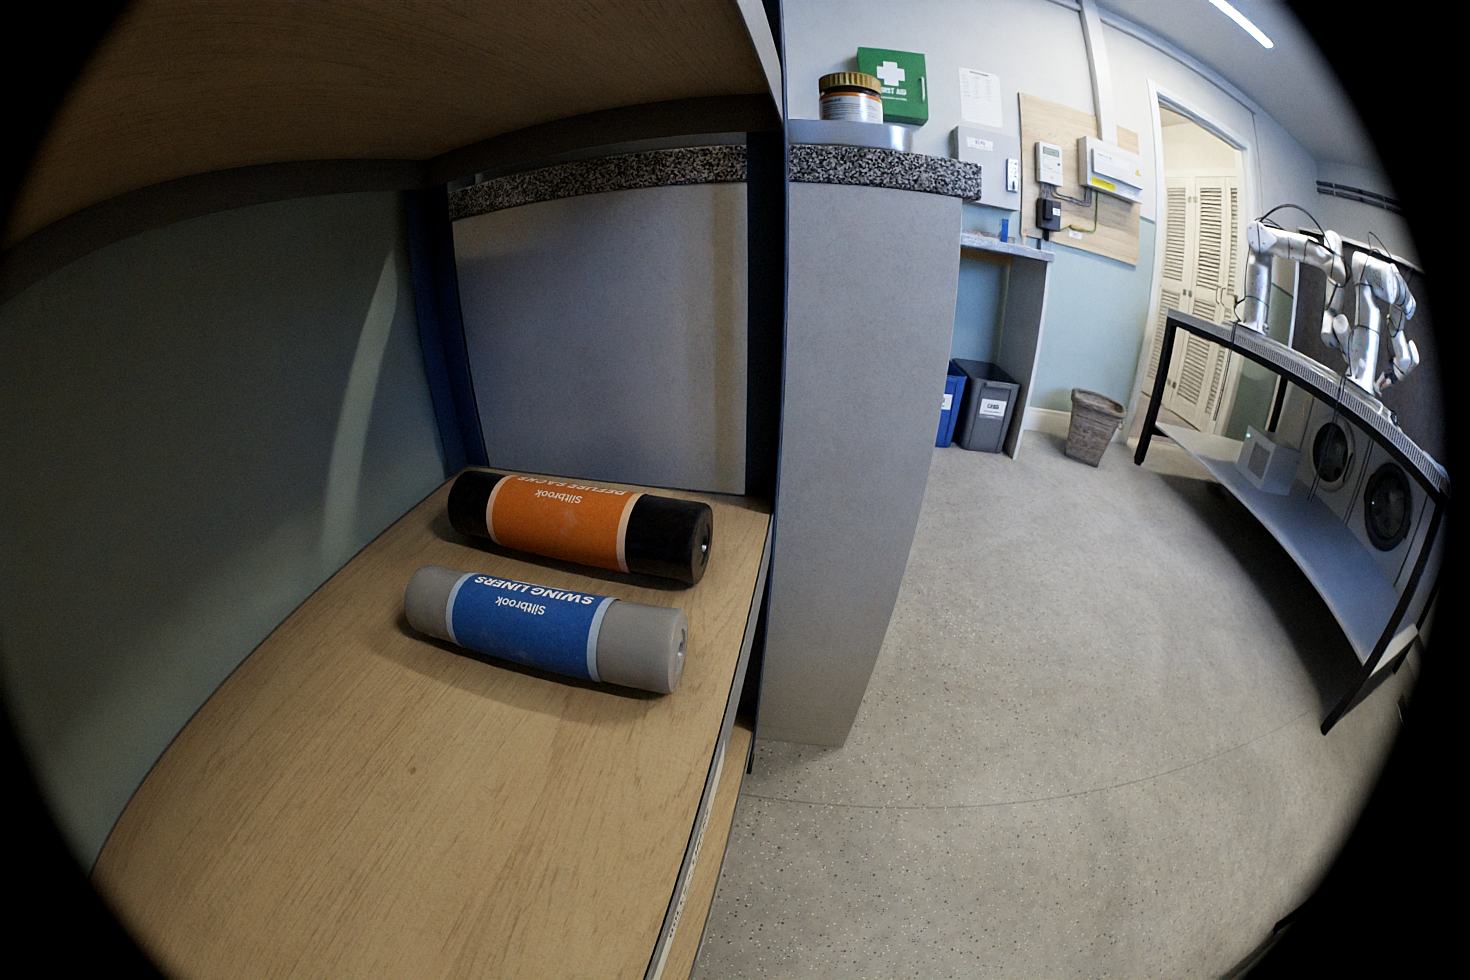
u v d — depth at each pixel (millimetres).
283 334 292
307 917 91
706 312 455
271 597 293
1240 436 1589
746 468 474
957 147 1529
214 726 173
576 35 181
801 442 494
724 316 452
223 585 240
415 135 294
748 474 477
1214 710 524
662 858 174
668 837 185
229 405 246
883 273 396
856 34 1424
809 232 396
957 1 1176
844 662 629
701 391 495
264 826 128
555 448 574
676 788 212
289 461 317
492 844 171
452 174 391
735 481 535
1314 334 773
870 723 776
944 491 1545
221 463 242
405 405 467
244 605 261
